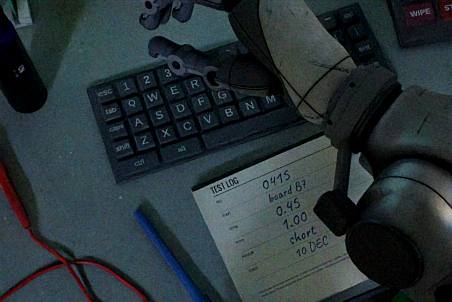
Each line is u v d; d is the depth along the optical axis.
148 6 0.579
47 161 0.750
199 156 0.745
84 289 0.698
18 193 0.739
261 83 0.544
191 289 0.693
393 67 0.782
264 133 0.752
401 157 0.508
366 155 0.528
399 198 0.466
